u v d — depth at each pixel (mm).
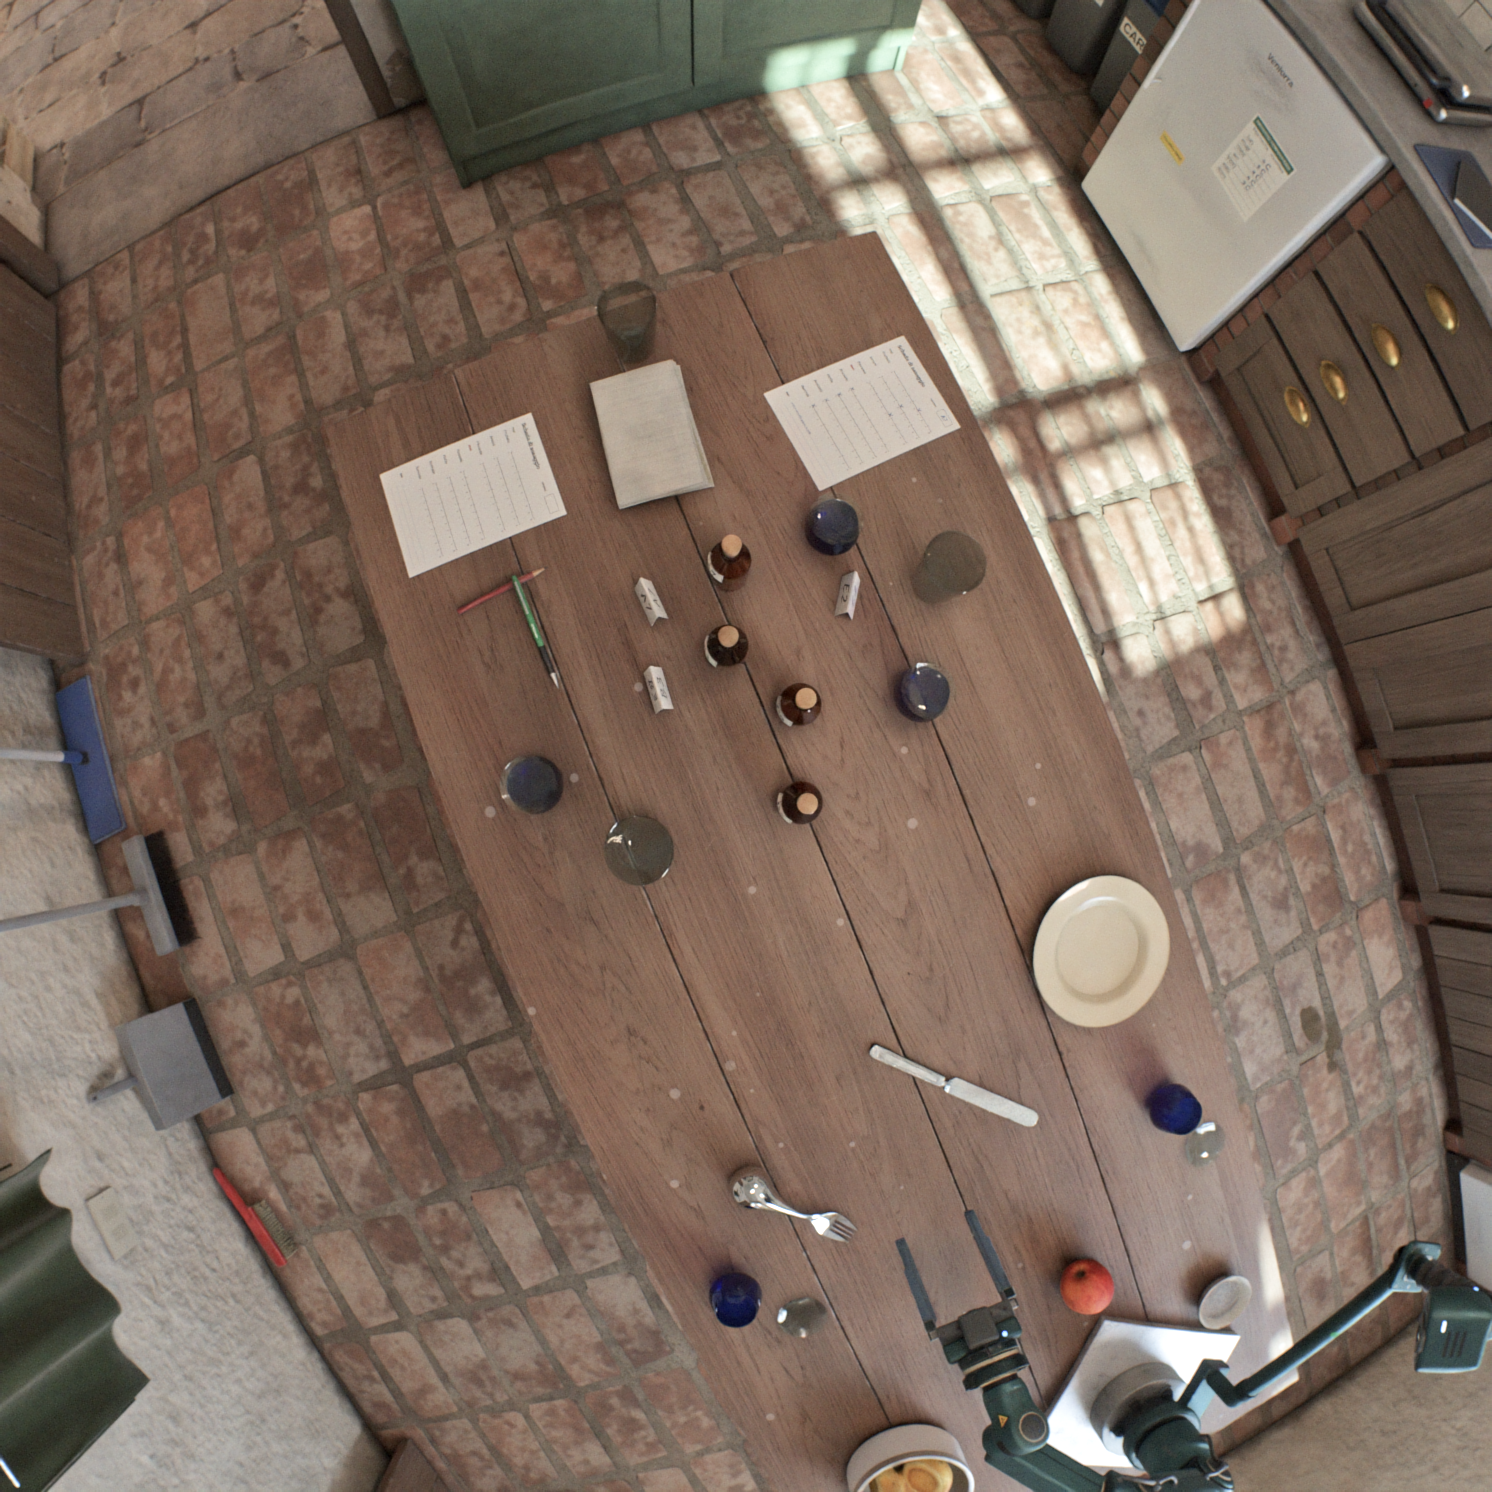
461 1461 1516
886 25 1688
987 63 1917
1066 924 938
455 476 956
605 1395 1559
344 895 1638
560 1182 1606
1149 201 1633
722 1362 876
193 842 1630
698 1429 1560
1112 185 1721
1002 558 981
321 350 1741
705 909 928
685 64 1635
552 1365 1563
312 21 1841
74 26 1819
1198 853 1738
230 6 1839
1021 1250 907
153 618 1668
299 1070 1597
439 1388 1537
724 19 1534
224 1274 1389
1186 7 1230
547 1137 1615
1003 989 935
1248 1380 729
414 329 1758
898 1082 920
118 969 1535
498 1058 1625
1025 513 1785
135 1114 1384
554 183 1808
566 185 1808
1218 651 1783
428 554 946
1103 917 944
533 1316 1571
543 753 934
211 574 1682
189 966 1604
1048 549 1783
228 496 1699
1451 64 851
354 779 1663
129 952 1599
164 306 1735
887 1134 914
